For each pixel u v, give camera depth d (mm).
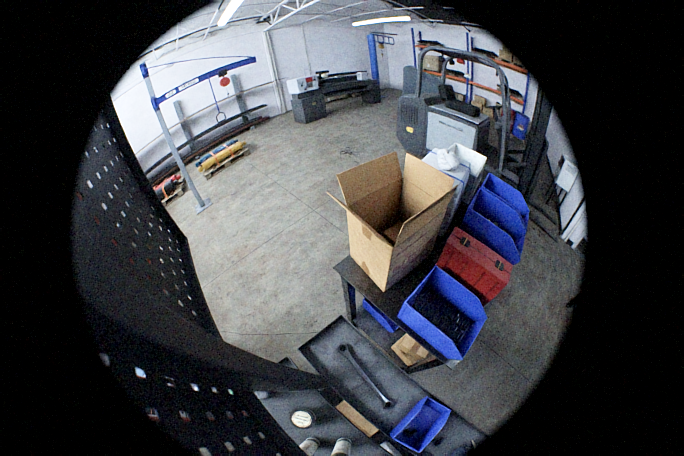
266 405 547
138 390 61
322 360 671
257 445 120
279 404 551
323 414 516
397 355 1180
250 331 1674
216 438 88
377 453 367
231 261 2267
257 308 1833
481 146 2266
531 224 1913
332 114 5624
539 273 1424
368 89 5654
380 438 787
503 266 515
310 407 540
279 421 498
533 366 819
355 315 1408
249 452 100
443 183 633
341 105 6434
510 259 559
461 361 1187
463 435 321
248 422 154
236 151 4177
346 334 732
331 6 3581
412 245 666
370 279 858
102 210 123
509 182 1898
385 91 8396
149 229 264
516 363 940
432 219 641
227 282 2072
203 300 314
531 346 966
